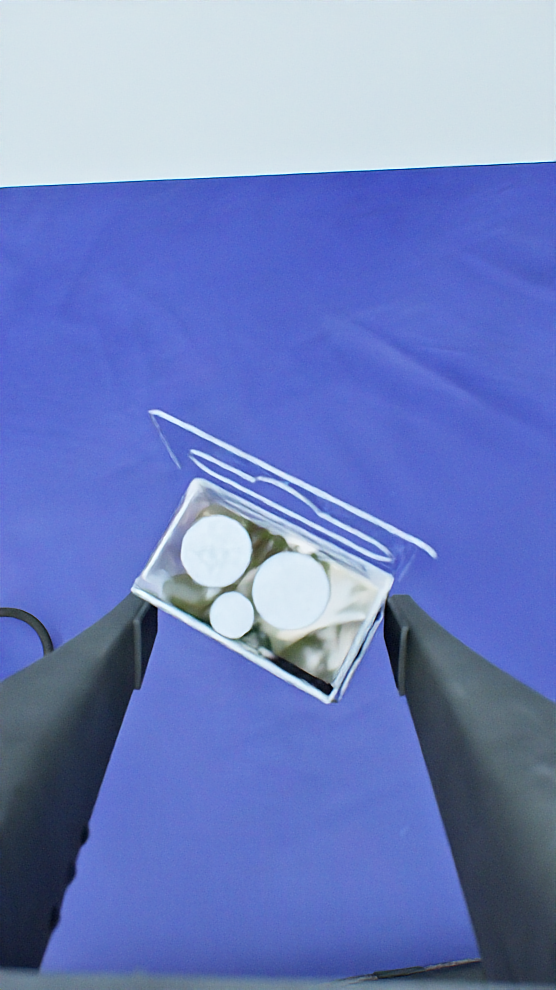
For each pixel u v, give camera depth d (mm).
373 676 336
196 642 351
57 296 487
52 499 401
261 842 303
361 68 475
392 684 334
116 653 110
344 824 304
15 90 494
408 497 385
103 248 510
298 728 326
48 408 436
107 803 316
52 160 536
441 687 99
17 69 483
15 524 394
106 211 531
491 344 437
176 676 343
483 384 421
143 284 487
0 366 457
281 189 530
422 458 398
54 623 362
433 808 305
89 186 548
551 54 464
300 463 402
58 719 84
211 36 462
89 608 365
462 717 89
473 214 500
